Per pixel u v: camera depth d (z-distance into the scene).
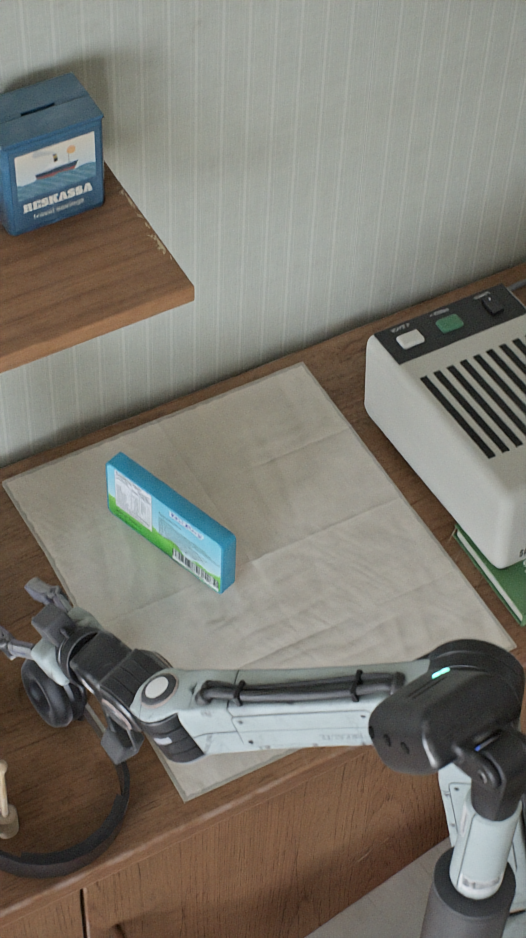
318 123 1.834
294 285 1.993
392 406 1.894
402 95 1.866
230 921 1.898
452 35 1.840
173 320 1.936
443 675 1.157
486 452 1.784
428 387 1.842
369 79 1.826
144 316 1.587
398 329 1.896
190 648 1.799
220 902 1.854
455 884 1.208
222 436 1.959
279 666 1.789
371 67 1.816
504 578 1.837
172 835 1.684
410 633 1.816
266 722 1.341
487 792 1.121
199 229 1.858
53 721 1.715
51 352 1.561
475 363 1.864
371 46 1.795
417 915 1.829
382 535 1.887
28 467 1.929
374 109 1.860
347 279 2.031
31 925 1.689
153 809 1.695
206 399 1.990
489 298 1.915
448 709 1.114
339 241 1.978
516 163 2.033
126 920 1.778
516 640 1.815
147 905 1.778
